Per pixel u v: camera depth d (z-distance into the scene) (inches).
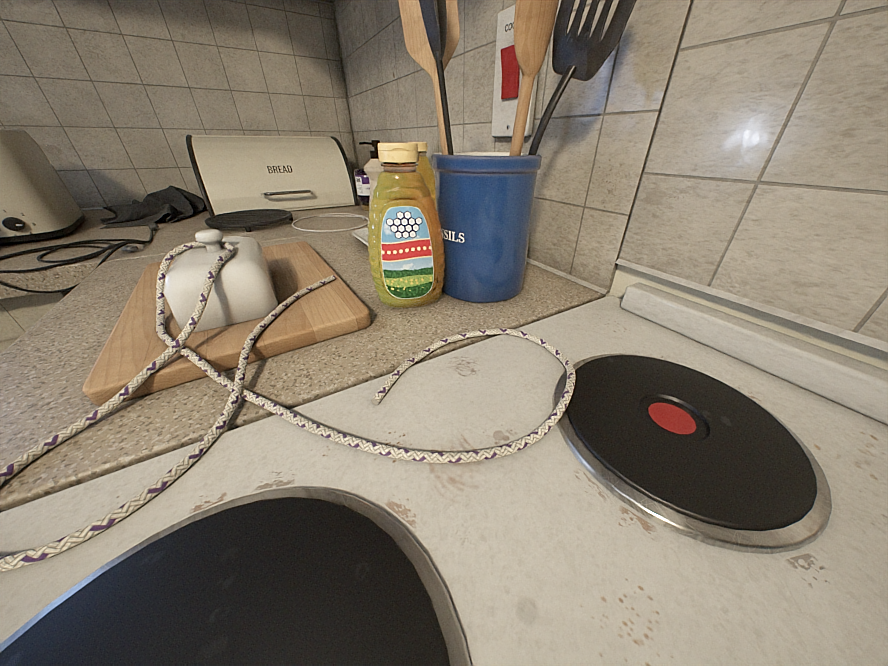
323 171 34.65
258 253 13.55
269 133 39.35
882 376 8.50
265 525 5.93
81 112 31.06
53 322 13.20
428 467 7.34
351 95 40.25
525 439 7.74
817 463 7.30
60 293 20.59
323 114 41.37
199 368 9.93
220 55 34.22
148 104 33.10
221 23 33.23
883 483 7.05
